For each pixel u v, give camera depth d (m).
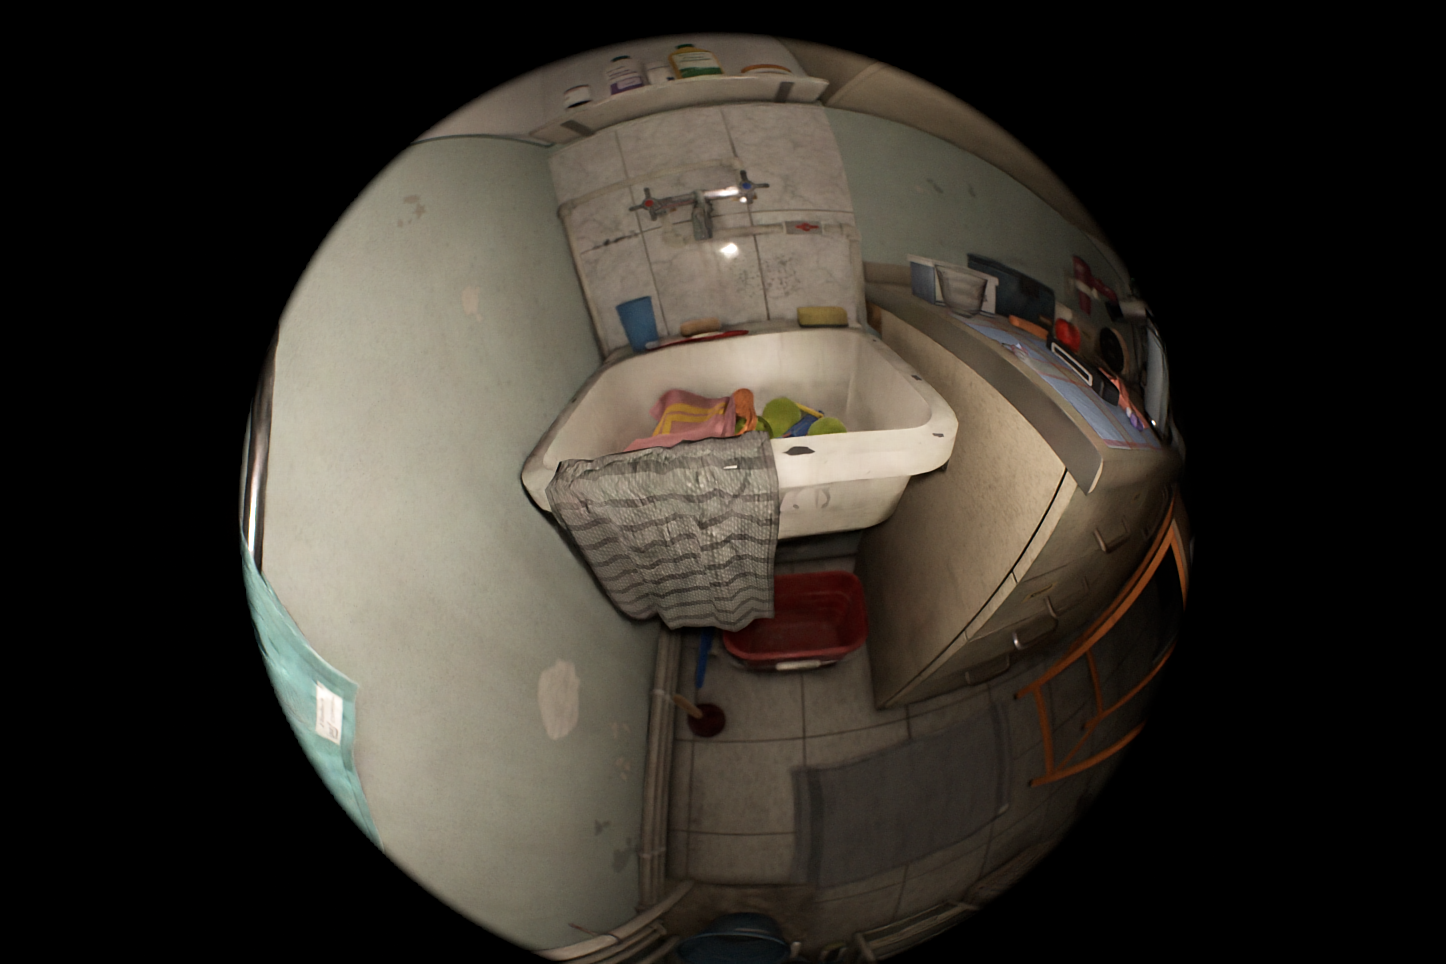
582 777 0.368
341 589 0.109
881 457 0.259
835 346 0.516
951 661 0.389
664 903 0.259
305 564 0.067
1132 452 0.079
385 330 0.139
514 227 0.286
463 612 0.261
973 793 0.403
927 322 0.334
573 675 0.439
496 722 0.256
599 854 0.294
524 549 0.386
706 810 0.610
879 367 0.412
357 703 0.083
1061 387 0.157
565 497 0.296
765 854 0.478
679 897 0.307
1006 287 0.296
